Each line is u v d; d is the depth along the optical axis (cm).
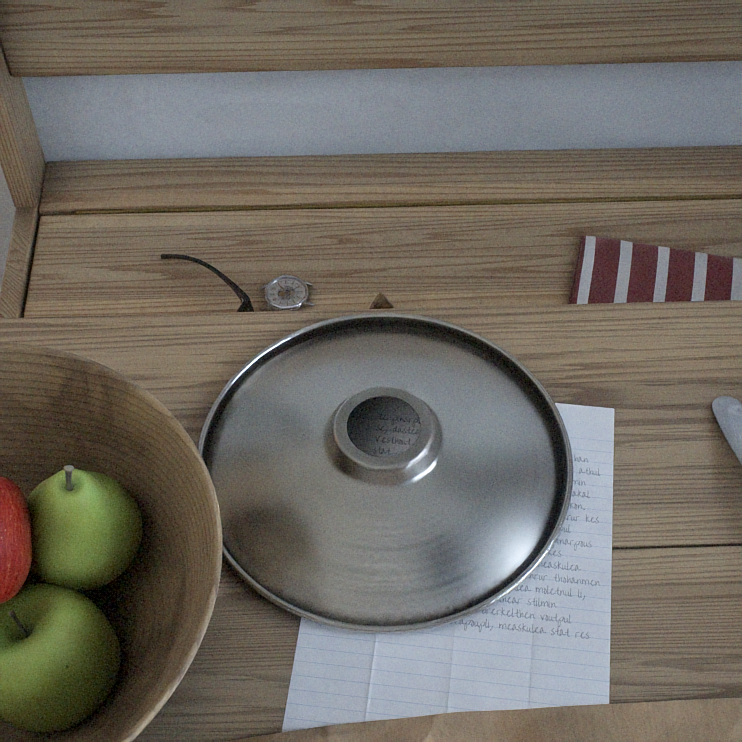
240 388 80.4
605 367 81.3
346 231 127.2
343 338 81.9
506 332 83.0
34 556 64.5
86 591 71.0
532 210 128.7
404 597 71.2
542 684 69.0
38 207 129.4
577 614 71.4
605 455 77.5
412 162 132.7
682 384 80.5
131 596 69.0
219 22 115.2
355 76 126.8
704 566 73.1
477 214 128.4
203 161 133.0
